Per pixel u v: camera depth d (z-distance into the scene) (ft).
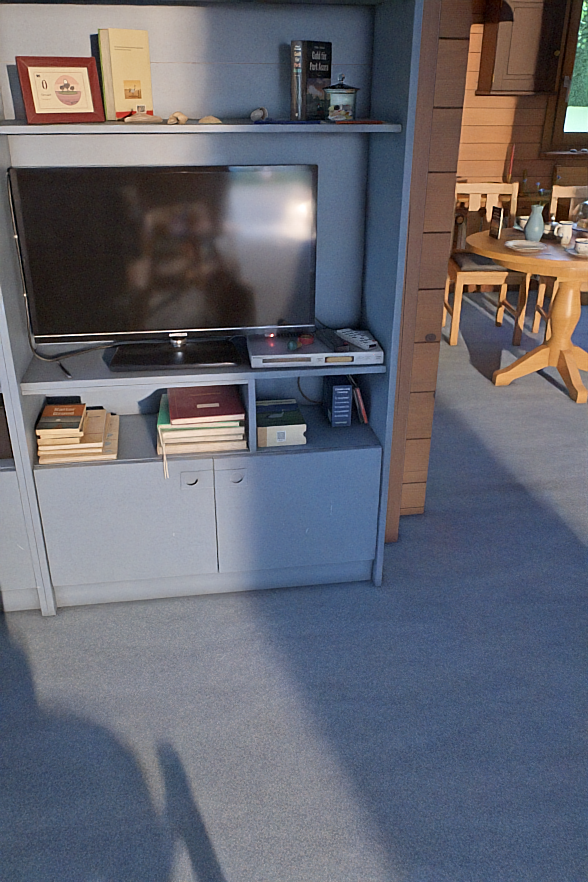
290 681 6.383
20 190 6.029
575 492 9.351
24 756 5.652
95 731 5.876
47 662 6.568
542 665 6.574
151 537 6.986
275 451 6.867
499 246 11.439
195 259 6.485
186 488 6.799
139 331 6.691
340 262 7.226
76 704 6.129
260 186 6.300
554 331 12.341
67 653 6.674
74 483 6.621
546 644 6.820
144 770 5.547
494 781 5.477
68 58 5.549
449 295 17.898
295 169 6.284
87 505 6.736
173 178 6.167
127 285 6.494
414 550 8.176
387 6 5.961
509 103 16.394
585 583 7.654
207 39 6.219
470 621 7.106
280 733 5.873
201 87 6.372
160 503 6.841
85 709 6.081
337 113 5.885
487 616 7.174
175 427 6.751
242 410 6.830
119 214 6.226
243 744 5.773
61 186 6.063
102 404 7.494
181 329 6.742
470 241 11.778
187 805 5.281
